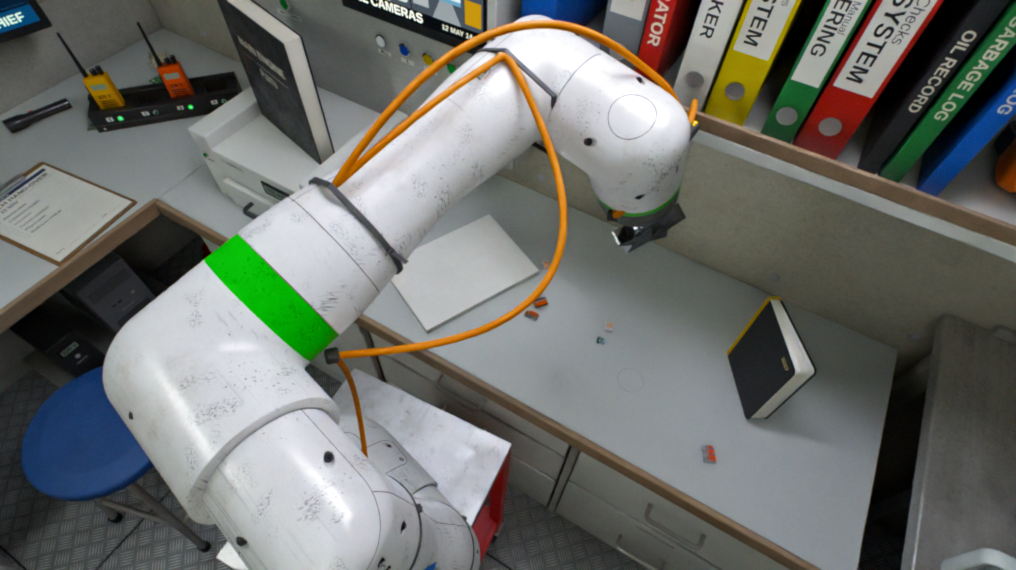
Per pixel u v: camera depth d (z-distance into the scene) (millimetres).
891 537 1686
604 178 527
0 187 1347
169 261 2183
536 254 1310
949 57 569
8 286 1199
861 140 736
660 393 1113
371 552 355
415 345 497
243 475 365
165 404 385
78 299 1671
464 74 515
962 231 653
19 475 1690
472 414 1360
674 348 1175
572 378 1125
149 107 1486
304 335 448
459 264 1263
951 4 634
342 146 1208
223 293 420
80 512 1636
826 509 993
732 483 1014
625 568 1607
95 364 1770
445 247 1291
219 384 389
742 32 654
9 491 1662
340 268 449
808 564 932
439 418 1063
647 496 1156
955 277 1016
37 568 1547
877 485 1579
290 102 1125
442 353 1146
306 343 454
